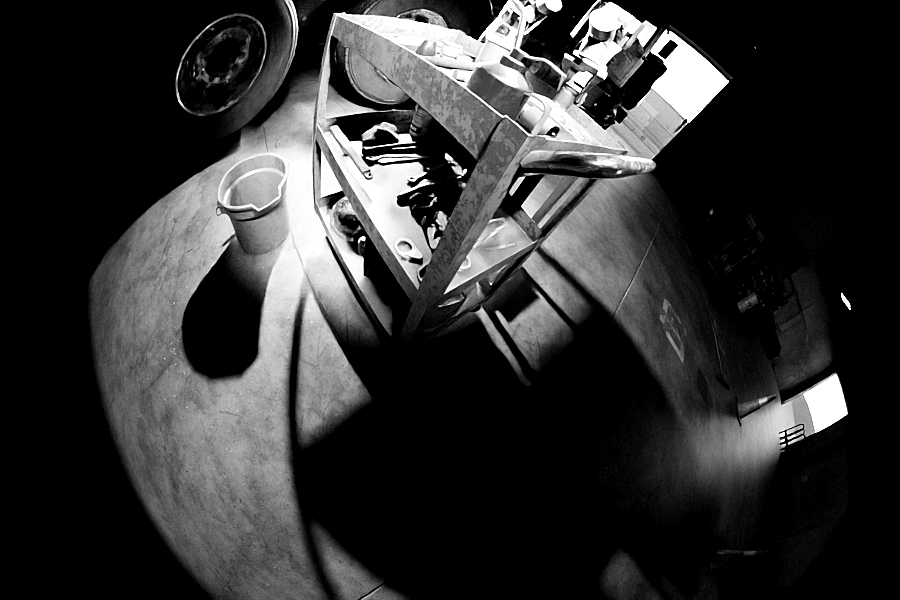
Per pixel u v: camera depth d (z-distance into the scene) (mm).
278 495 434
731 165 5127
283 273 786
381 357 866
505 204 811
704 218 6173
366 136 656
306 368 701
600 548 811
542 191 2032
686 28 3377
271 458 487
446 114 255
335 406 700
